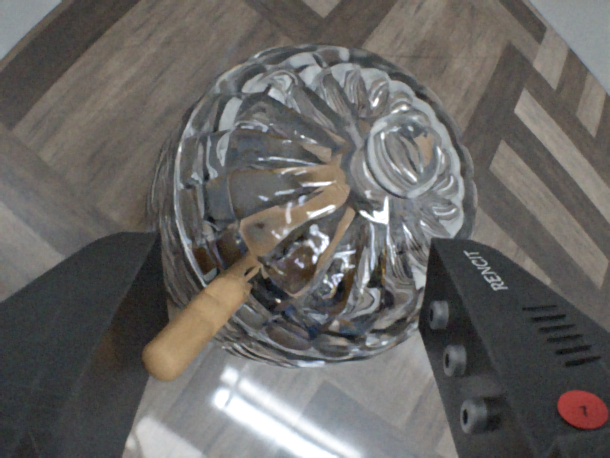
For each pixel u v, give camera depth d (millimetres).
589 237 320
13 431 52
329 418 229
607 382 71
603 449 50
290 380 226
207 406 210
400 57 284
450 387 99
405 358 249
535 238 298
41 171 203
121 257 109
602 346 80
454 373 92
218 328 113
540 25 347
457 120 291
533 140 314
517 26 334
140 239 117
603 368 75
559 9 335
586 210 324
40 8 203
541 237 300
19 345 77
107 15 226
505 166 299
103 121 217
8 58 204
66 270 102
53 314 87
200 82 237
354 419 233
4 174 196
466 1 318
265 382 222
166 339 100
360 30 278
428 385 251
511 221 292
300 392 227
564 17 338
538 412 66
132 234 119
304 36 263
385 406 240
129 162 218
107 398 82
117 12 228
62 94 211
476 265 109
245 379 219
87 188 209
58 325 84
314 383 230
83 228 206
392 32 286
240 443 212
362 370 240
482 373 82
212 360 215
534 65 332
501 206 291
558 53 348
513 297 97
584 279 311
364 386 238
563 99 337
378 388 241
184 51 237
